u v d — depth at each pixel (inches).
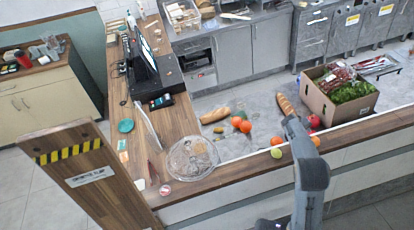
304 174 36.61
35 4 114.31
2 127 125.38
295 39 128.16
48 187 117.46
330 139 64.37
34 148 38.26
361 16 128.57
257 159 63.21
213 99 140.27
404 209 92.90
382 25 135.75
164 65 93.70
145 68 86.14
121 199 51.19
